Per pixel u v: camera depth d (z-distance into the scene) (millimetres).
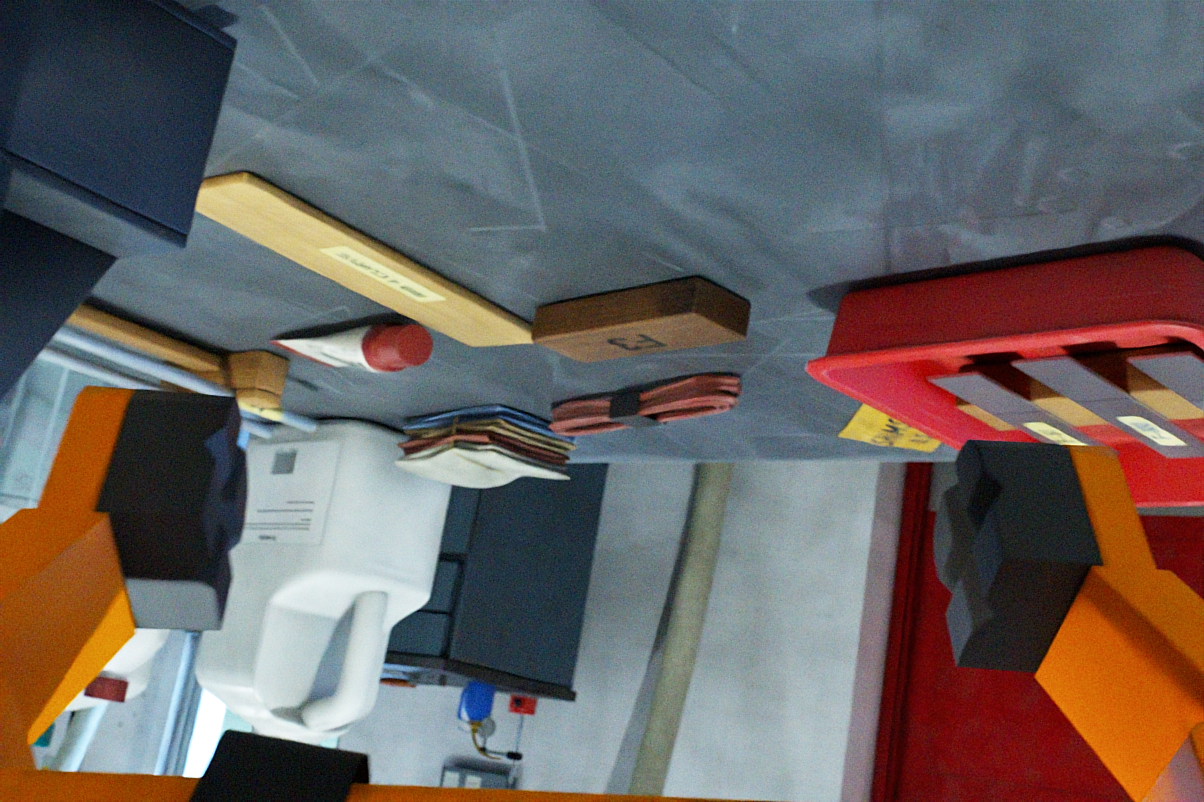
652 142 563
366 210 685
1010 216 575
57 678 133
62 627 130
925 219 591
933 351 621
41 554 125
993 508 140
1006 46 454
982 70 471
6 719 116
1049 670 145
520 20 488
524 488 3917
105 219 478
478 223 678
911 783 3749
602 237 669
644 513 4285
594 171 599
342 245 719
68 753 5089
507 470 1051
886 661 3851
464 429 1032
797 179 574
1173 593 133
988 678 3708
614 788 4054
